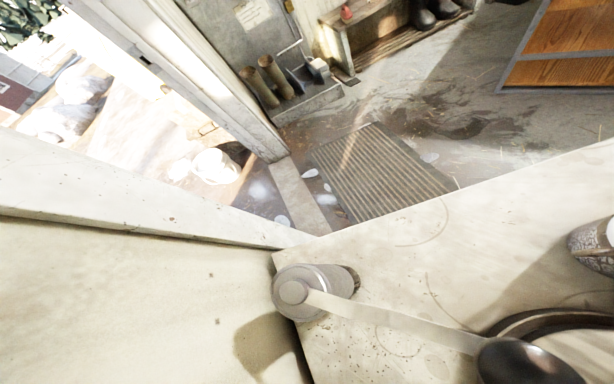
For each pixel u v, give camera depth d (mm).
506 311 205
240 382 190
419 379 208
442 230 259
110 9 692
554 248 212
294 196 1442
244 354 211
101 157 3334
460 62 1411
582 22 948
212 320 204
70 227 153
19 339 107
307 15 1550
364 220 1168
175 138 2595
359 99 1630
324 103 1729
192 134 1551
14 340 105
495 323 205
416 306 235
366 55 1779
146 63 858
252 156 1831
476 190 264
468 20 1557
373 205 1187
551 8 815
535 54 966
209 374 172
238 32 1516
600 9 942
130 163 2786
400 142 1306
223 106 1118
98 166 183
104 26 725
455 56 1451
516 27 1362
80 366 118
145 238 197
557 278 202
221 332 205
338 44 1594
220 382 176
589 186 223
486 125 1148
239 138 1355
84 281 142
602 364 125
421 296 237
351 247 293
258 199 1568
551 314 179
